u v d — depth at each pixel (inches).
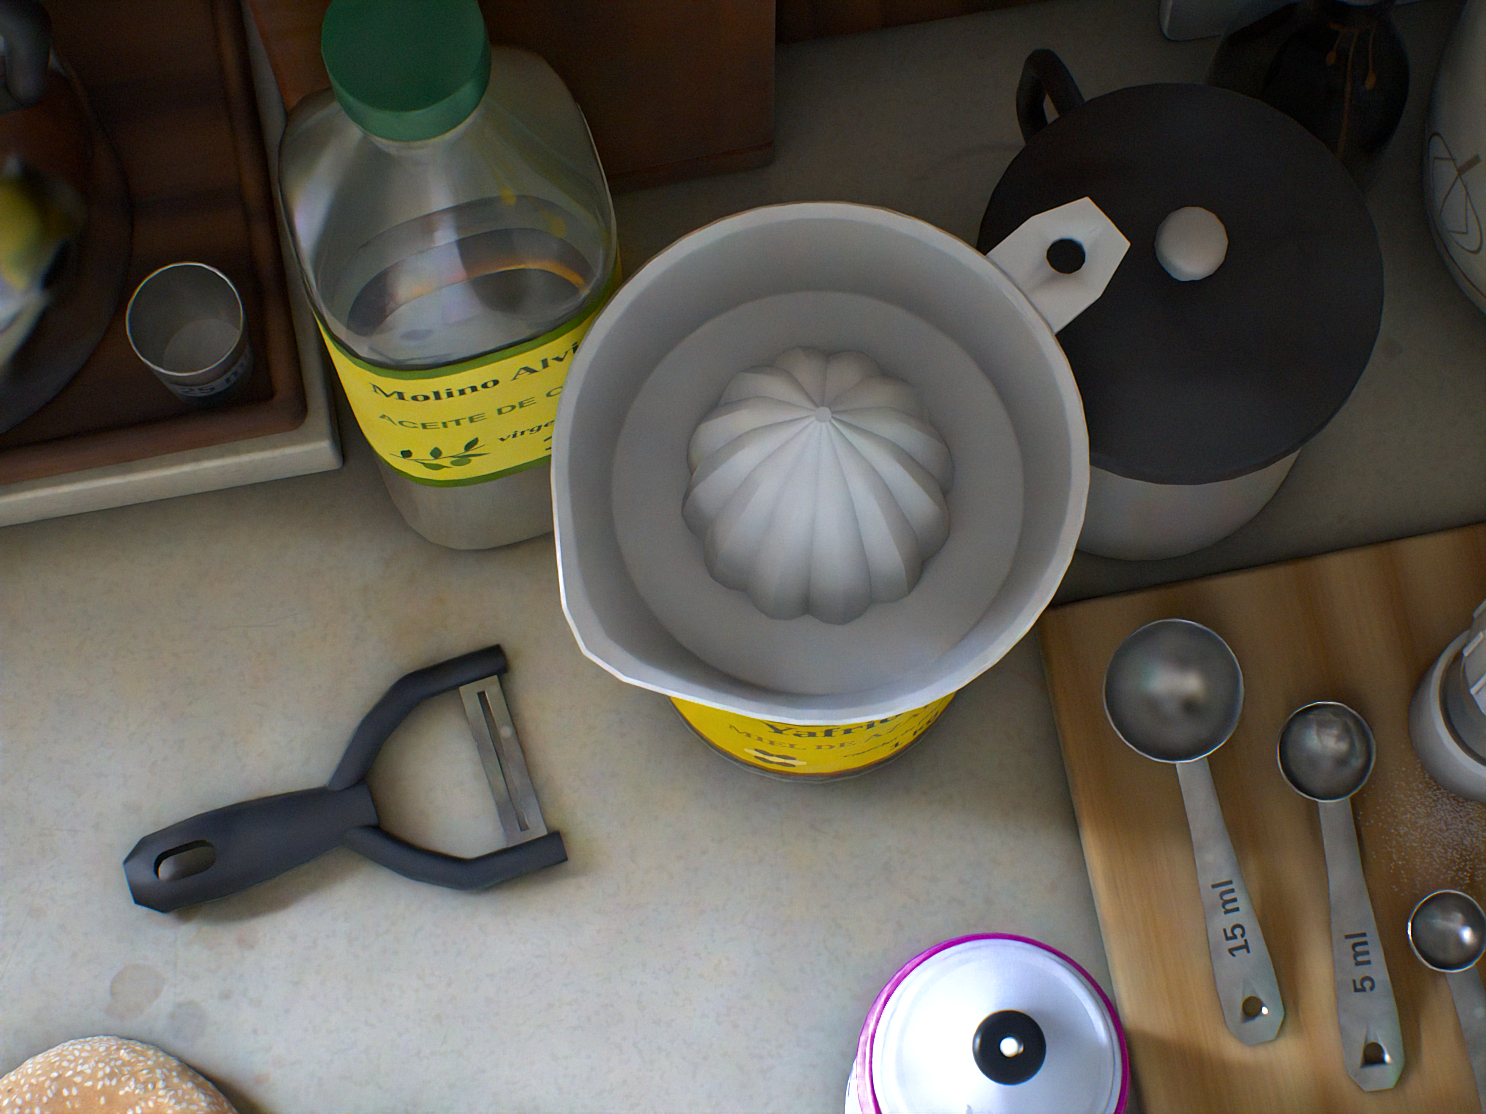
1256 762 37.02
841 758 35.91
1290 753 36.86
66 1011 36.89
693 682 30.91
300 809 36.91
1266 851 36.77
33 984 36.97
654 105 36.80
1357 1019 36.13
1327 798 36.53
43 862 37.31
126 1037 36.82
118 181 37.11
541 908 37.17
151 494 38.06
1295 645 37.36
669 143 37.97
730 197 39.30
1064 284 31.77
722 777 37.55
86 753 37.63
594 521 31.84
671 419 32.64
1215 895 36.26
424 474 34.93
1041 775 37.55
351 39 27.91
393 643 37.94
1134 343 33.91
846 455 30.22
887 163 39.40
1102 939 36.95
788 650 32.05
